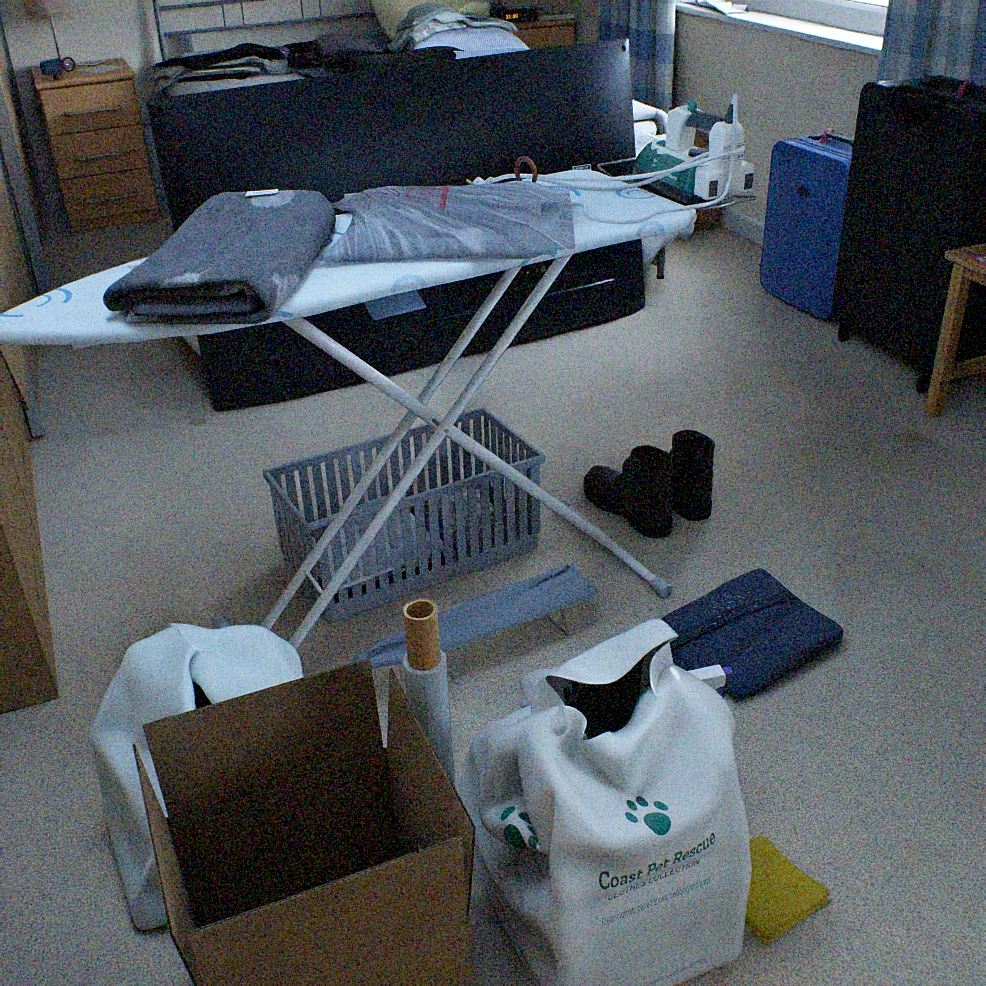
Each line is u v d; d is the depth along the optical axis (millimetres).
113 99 4232
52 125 4187
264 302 1438
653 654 1503
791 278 3430
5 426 2285
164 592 2278
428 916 1184
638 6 4153
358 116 2881
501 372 3147
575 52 3138
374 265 1642
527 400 2988
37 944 1549
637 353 3230
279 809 1432
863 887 1590
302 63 4224
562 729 1320
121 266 1681
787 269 3437
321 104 2838
